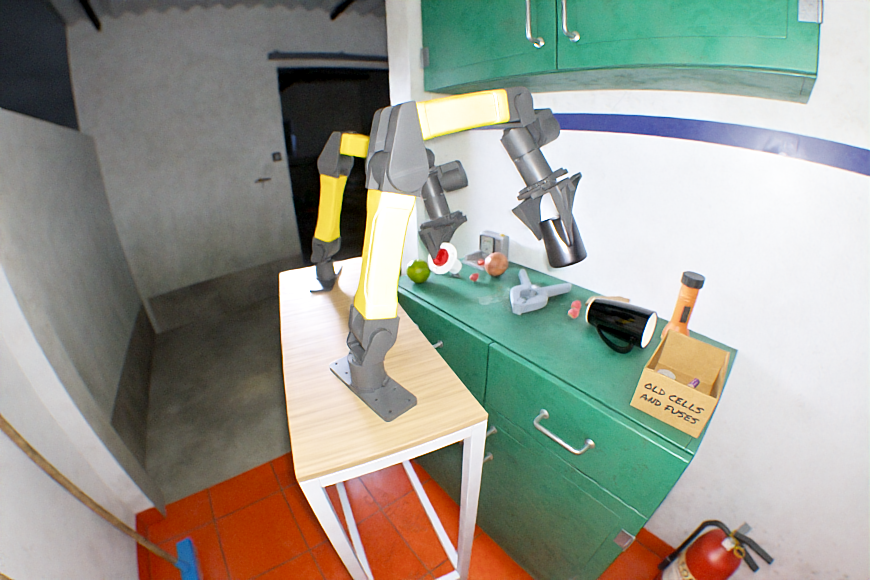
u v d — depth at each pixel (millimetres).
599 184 816
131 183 2011
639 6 385
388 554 1062
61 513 575
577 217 906
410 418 528
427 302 913
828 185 388
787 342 527
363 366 532
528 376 650
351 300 923
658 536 923
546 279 1020
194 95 2062
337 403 562
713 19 312
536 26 545
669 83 513
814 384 484
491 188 1136
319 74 5904
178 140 2125
